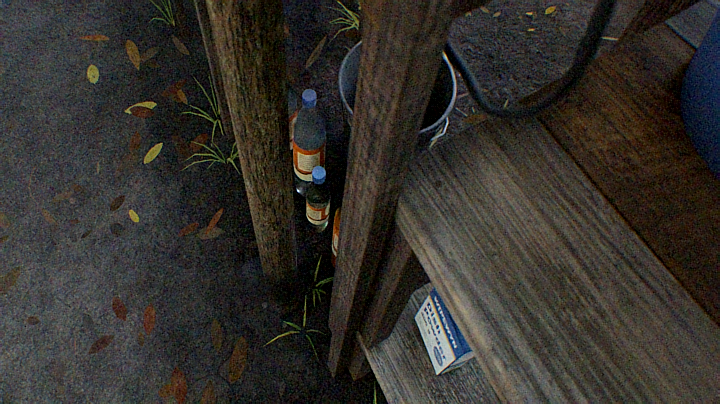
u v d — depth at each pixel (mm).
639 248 378
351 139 502
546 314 361
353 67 1122
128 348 1101
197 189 1278
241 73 463
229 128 1302
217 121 1375
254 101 493
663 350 343
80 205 1288
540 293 369
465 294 373
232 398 1032
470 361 763
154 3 1537
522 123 440
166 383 1058
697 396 328
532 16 1447
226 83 495
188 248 1202
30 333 1138
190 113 1397
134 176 1315
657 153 414
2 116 1458
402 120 306
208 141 1346
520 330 357
